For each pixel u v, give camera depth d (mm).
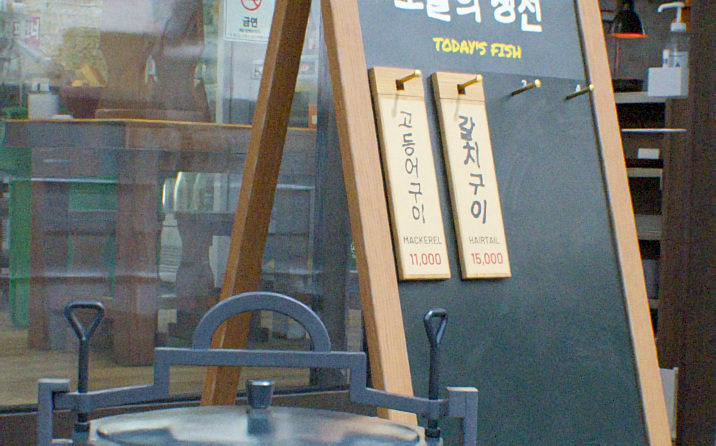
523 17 2231
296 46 2115
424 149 2058
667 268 4350
